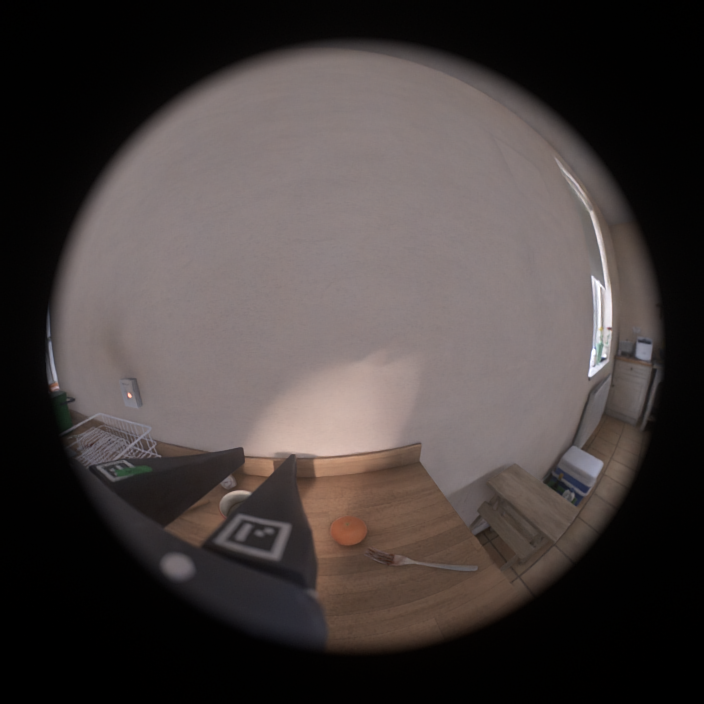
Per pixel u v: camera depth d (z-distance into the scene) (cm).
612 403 98.0
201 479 7.3
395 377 44.4
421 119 34.6
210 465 8.7
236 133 27.2
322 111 30.2
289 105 27.5
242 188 32.5
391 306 42.1
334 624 7.0
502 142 39.9
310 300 39.4
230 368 38.4
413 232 40.6
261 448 41.8
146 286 30.8
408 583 13.8
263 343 39.0
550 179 47.3
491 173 41.4
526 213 45.7
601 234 70.5
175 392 36.3
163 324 33.7
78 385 23.6
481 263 44.5
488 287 45.7
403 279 41.8
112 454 23.3
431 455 49.8
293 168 33.7
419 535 24.1
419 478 41.0
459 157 39.0
